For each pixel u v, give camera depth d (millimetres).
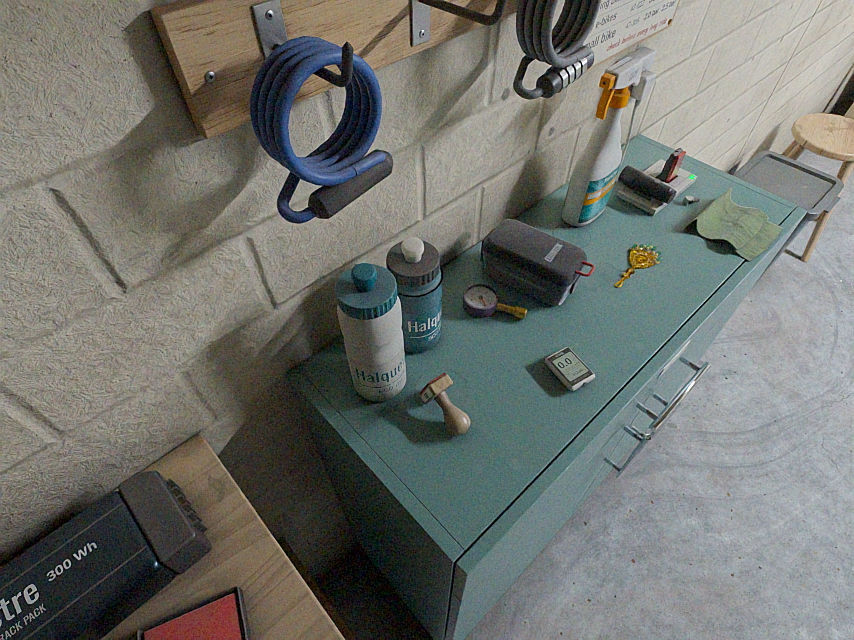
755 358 1774
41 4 315
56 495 549
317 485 989
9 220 370
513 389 686
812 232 2013
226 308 563
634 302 783
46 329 435
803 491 1476
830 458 1539
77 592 482
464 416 627
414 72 555
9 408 454
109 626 496
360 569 1351
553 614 1281
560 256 743
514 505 588
